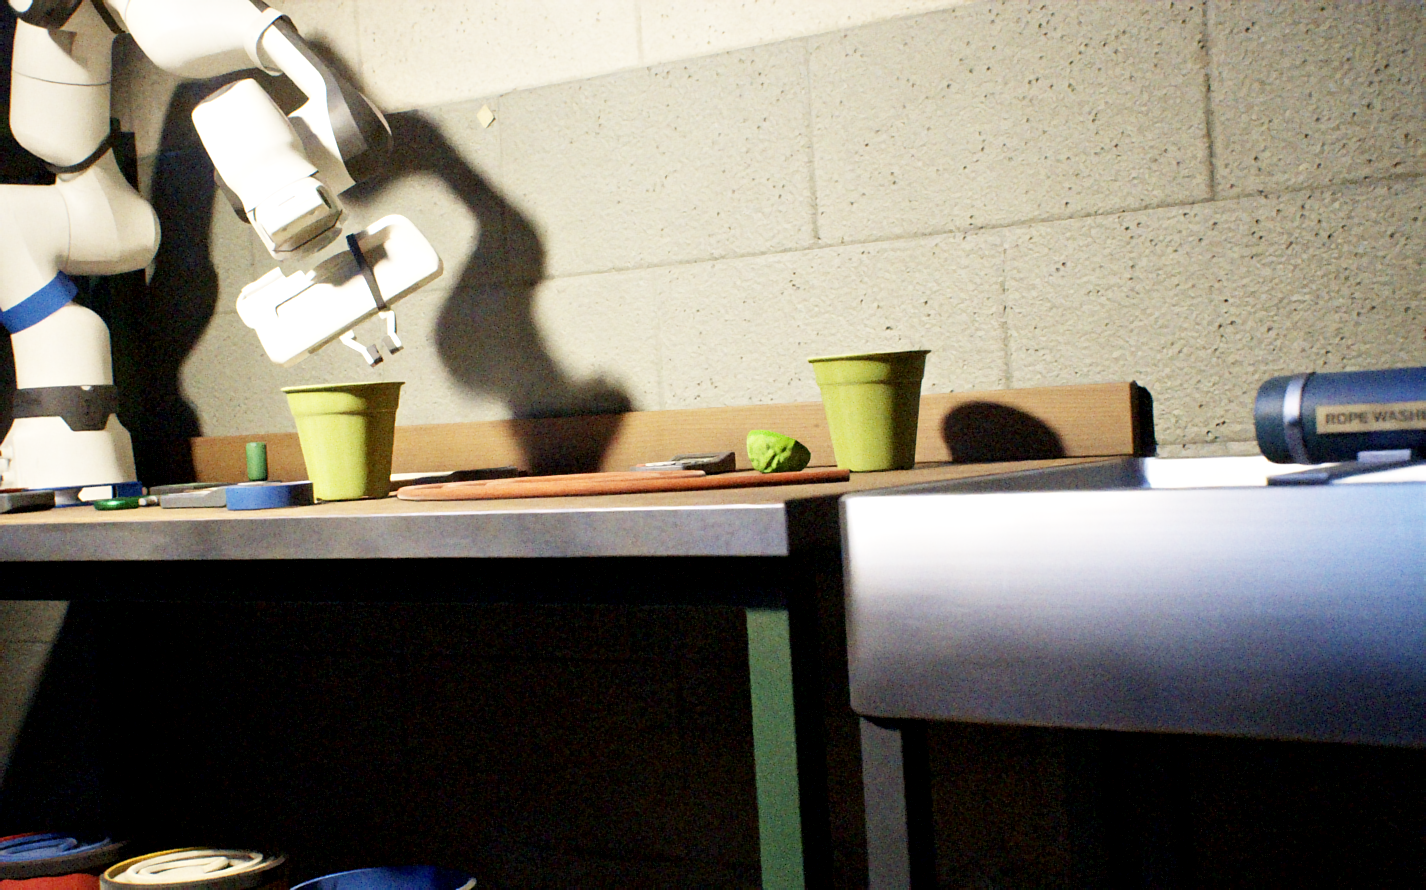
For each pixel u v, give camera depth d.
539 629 2.446
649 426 2.301
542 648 2.445
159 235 2.636
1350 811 1.874
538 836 2.466
